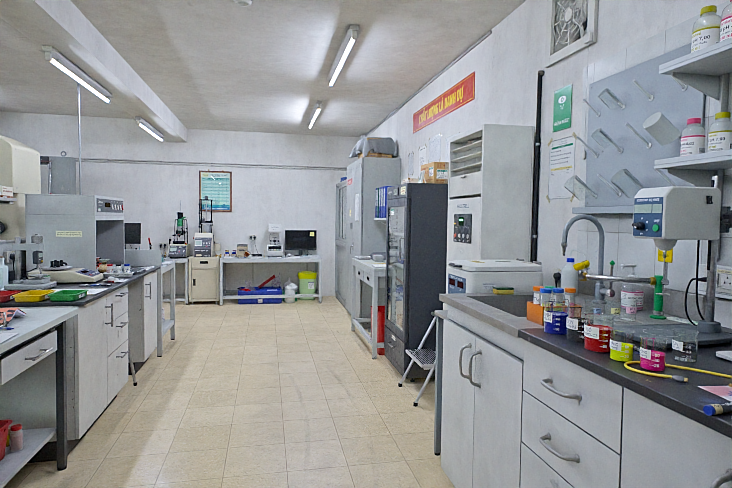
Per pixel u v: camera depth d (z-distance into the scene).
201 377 3.739
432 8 2.938
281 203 7.447
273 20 3.150
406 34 3.355
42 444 2.229
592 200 2.204
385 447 2.639
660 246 1.376
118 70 3.845
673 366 1.135
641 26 1.956
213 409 3.126
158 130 6.152
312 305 6.834
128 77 4.122
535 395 1.456
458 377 2.036
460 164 3.100
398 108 5.475
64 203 3.368
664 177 1.727
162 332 4.285
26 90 5.471
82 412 2.517
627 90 1.997
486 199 2.627
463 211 2.861
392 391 3.488
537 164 2.651
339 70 3.911
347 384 3.621
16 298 2.401
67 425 2.464
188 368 3.955
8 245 3.199
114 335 3.033
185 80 4.580
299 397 3.349
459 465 2.024
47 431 2.342
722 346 1.343
